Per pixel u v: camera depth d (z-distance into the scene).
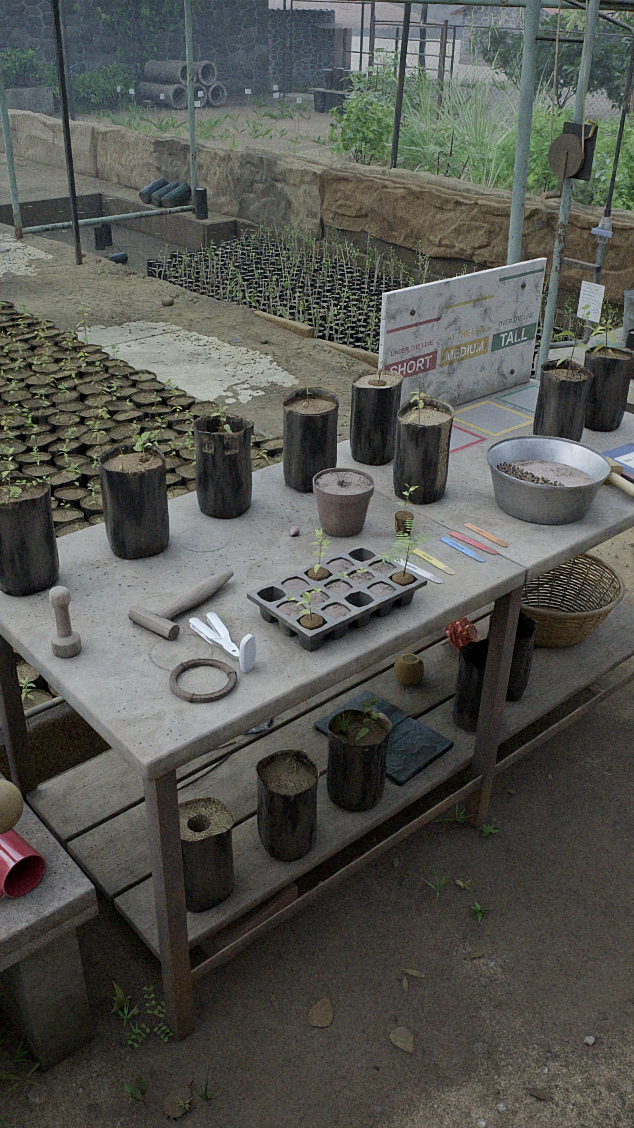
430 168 11.110
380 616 1.775
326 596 1.747
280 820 1.931
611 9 5.117
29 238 7.591
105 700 1.554
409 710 2.424
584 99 3.558
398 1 6.147
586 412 2.548
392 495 2.207
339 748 2.044
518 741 2.639
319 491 1.980
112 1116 1.735
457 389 2.659
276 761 1.985
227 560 1.940
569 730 2.684
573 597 2.813
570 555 2.040
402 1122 1.739
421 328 2.460
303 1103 1.762
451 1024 1.910
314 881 2.209
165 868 1.608
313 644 1.672
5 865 1.557
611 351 2.502
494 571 1.927
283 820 1.928
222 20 17.180
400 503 2.014
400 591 1.759
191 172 8.390
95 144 9.870
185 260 6.629
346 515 1.993
